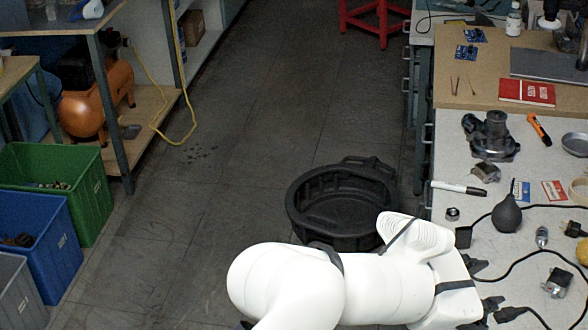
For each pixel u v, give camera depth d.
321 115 3.389
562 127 1.694
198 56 3.800
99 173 2.700
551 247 1.332
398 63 3.804
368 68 3.773
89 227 2.631
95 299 2.431
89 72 2.863
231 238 2.676
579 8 1.763
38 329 2.261
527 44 2.084
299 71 3.790
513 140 1.608
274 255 0.535
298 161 3.077
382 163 2.761
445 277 0.679
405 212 2.737
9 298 2.066
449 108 1.821
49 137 3.157
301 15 4.452
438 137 1.689
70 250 2.489
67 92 2.899
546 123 1.714
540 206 1.438
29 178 2.884
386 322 0.619
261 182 2.965
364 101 3.477
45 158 2.789
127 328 2.308
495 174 1.513
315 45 4.055
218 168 3.073
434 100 1.820
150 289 2.464
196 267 2.550
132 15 3.310
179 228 2.744
